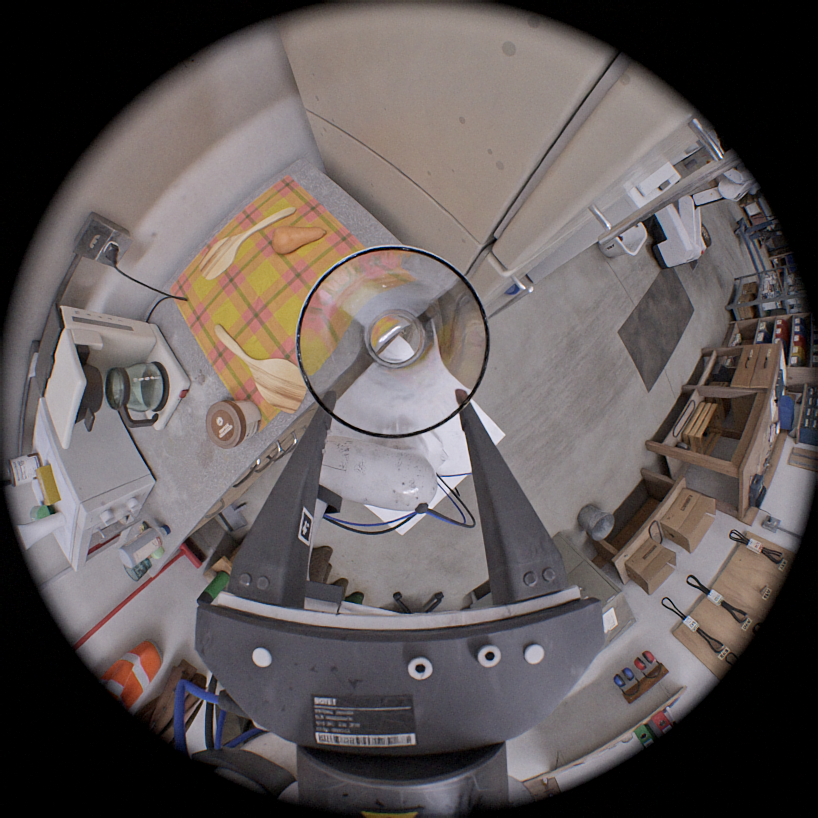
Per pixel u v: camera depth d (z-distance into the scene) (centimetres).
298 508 8.6
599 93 6.4
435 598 158.8
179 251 45.3
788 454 54.8
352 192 52.7
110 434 42.6
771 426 64.8
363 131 28.0
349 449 29.8
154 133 15.4
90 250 20.3
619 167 10.2
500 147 17.0
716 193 60.3
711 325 150.8
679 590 83.9
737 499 83.9
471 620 6.2
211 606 5.1
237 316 49.8
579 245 88.2
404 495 28.9
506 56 7.3
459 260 43.2
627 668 67.8
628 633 90.2
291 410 52.0
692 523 93.3
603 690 68.5
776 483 57.4
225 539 141.8
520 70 8.0
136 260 35.3
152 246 36.7
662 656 59.7
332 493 27.7
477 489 10.6
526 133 13.6
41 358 17.1
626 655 78.4
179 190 31.1
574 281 141.9
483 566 157.6
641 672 61.4
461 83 12.1
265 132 33.5
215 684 7.0
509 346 144.2
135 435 50.8
